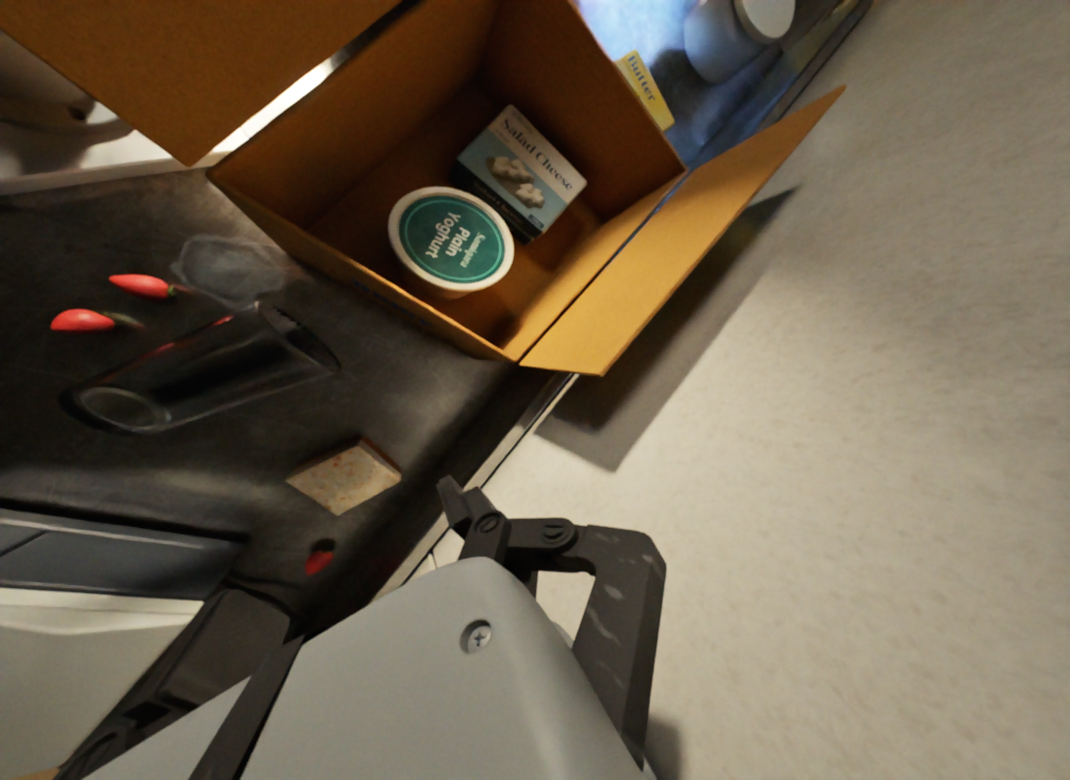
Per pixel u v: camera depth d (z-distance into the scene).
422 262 0.229
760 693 0.095
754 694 0.096
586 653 0.057
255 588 0.321
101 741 0.069
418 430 0.358
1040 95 0.156
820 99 0.203
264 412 0.293
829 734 0.082
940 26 0.259
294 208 0.236
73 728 0.198
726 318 0.214
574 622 0.151
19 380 0.228
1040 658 0.070
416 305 0.220
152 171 0.231
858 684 0.084
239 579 0.313
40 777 0.236
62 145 0.205
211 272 0.259
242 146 0.163
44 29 0.105
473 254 0.243
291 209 0.234
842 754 0.079
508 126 0.285
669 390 0.208
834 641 0.091
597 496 0.192
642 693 0.054
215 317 0.265
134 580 0.223
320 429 0.316
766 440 0.142
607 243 0.306
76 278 0.229
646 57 0.383
